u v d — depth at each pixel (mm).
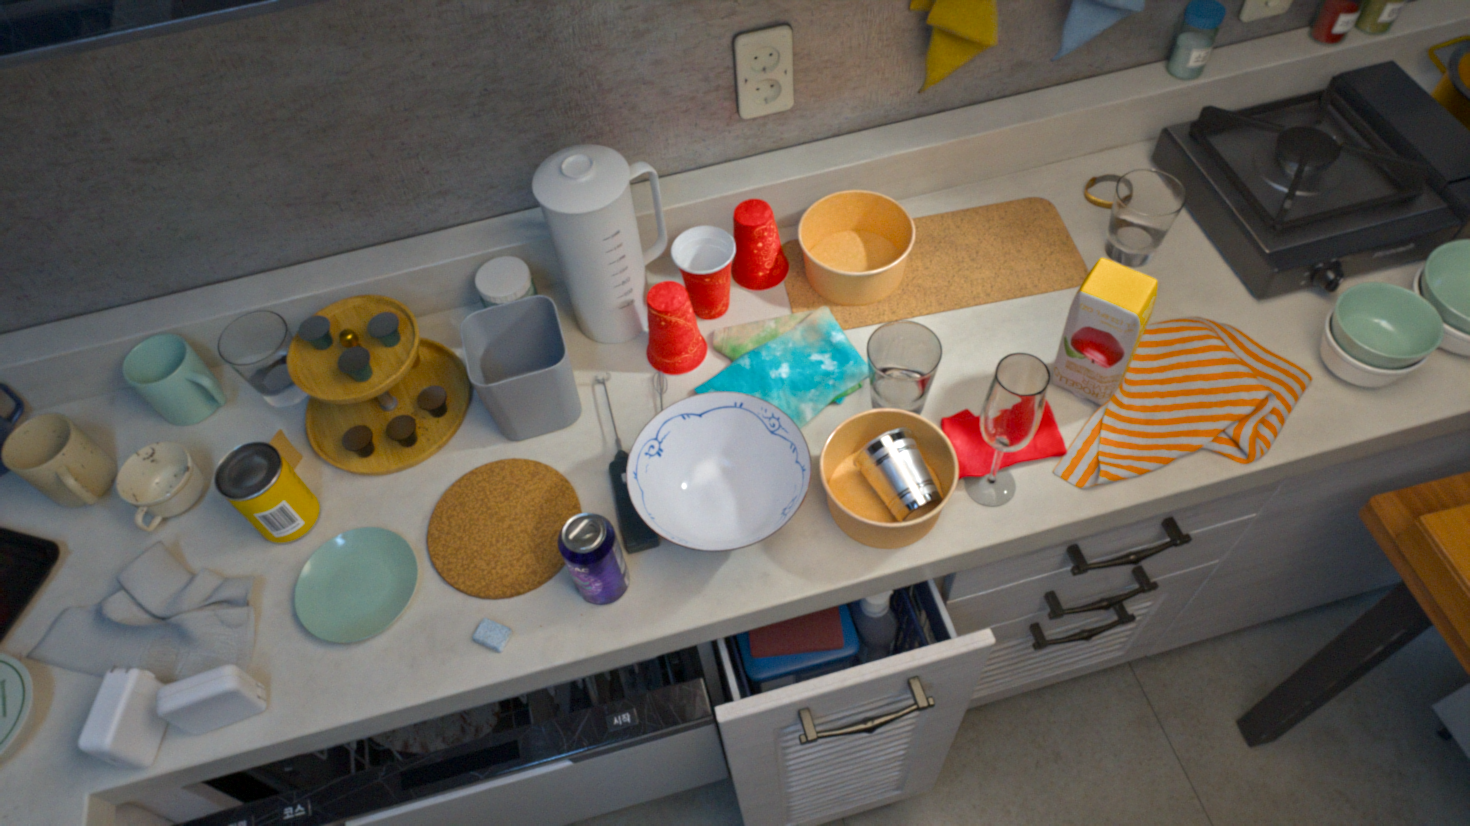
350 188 1221
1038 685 1706
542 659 1058
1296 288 1241
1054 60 1316
